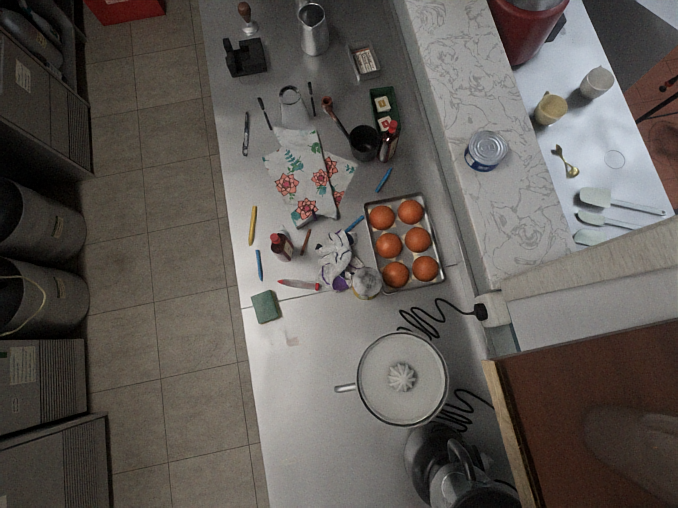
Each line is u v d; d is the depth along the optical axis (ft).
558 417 1.063
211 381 5.969
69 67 6.910
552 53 3.870
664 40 4.267
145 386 5.962
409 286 3.253
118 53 7.435
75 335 6.160
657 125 6.926
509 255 2.574
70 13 7.196
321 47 3.723
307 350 3.145
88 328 6.184
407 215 3.299
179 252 6.468
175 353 6.075
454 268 3.292
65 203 6.704
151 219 6.614
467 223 2.984
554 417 1.063
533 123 3.685
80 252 6.489
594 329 1.696
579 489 1.020
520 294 2.257
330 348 3.146
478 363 3.104
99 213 6.652
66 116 6.362
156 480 5.645
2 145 5.449
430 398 2.500
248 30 3.850
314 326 3.190
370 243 3.353
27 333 5.433
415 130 3.608
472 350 3.129
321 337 3.168
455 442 2.132
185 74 7.302
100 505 5.284
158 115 7.098
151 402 5.905
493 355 2.929
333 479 2.915
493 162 2.601
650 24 4.254
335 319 3.202
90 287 6.344
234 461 5.694
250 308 3.231
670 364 1.093
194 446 5.749
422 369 2.548
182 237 6.531
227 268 6.393
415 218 3.308
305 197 3.458
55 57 6.745
